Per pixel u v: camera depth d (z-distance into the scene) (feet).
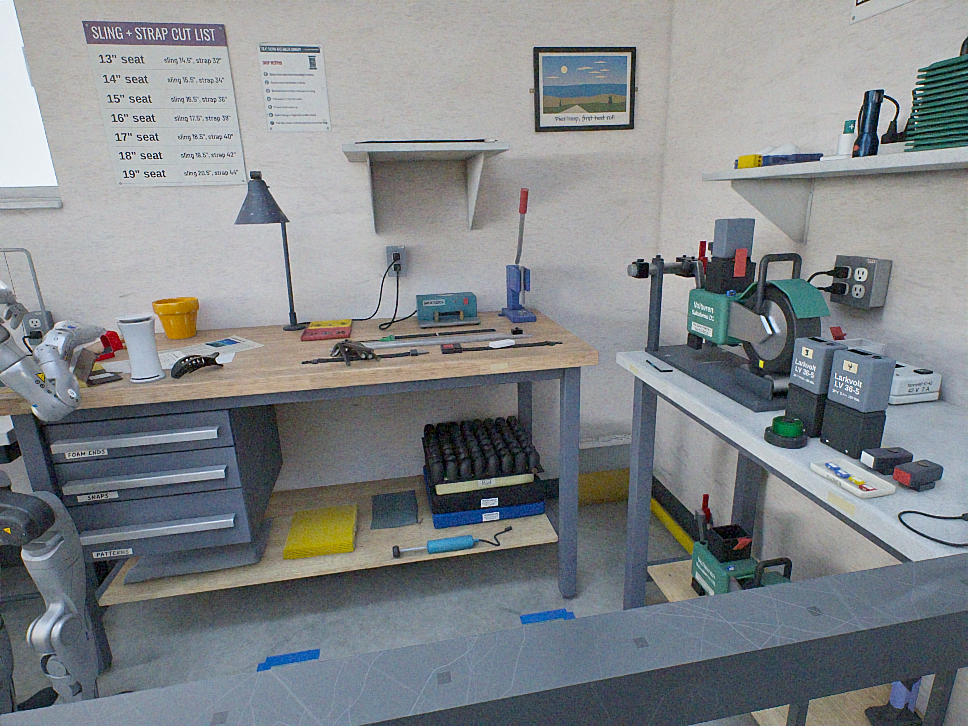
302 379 4.797
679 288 7.095
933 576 0.522
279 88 6.171
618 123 6.958
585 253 7.375
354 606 6.212
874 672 0.478
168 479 4.889
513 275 6.570
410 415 7.545
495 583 6.516
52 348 4.167
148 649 5.690
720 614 0.482
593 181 7.128
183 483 5.037
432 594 6.365
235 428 5.093
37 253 6.177
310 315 6.925
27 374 3.775
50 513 4.156
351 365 5.017
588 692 0.422
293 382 4.790
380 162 6.585
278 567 5.736
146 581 5.581
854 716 3.922
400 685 0.421
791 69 4.914
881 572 0.529
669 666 0.431
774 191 4.746
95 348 5.935
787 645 0.449
